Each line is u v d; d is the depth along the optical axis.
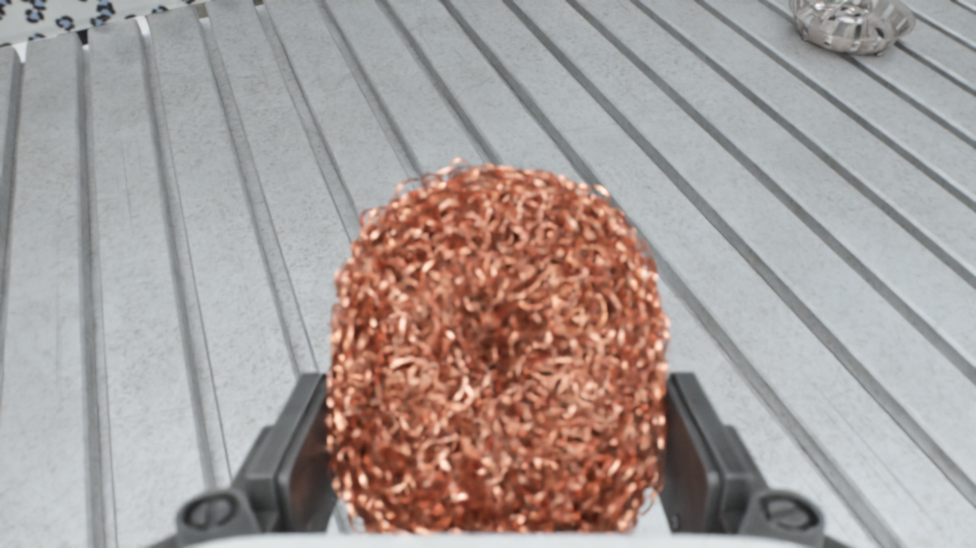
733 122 0.396
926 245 0.336
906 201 0.348
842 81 0.422
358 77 0.459
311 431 0.133
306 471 0.129
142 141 0.398
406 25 0.482
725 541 0.084
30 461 0.263
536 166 0.374
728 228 0.344
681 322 0.300
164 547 0.110
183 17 0.498
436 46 0.461
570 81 0.429
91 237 0.362
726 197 0.354
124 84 0.440
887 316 0.300
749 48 0.450
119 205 0.361
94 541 0.244
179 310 0.313
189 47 0.469
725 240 0.333
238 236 0.343
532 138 0.391
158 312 0.311
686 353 0.289
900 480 0.249
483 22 0.481
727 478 0.114
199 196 0.364
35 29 0.478
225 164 0.382
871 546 0.233
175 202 0.379
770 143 0.383
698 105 0.408
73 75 0.449
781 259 0.324
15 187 0.375
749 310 0.304
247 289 0.319
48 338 0.303
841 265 0.320
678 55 0.446
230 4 0.510
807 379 0.279
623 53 0.465
